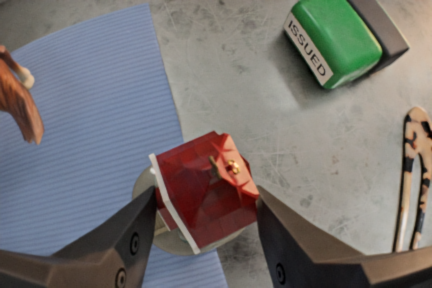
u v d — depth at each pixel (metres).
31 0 0.195
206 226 0.112
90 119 0.173
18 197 0.157
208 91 0.187
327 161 0.183
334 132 0.188
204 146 0.093
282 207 0.103
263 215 0.110
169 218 0.127
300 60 0.198
